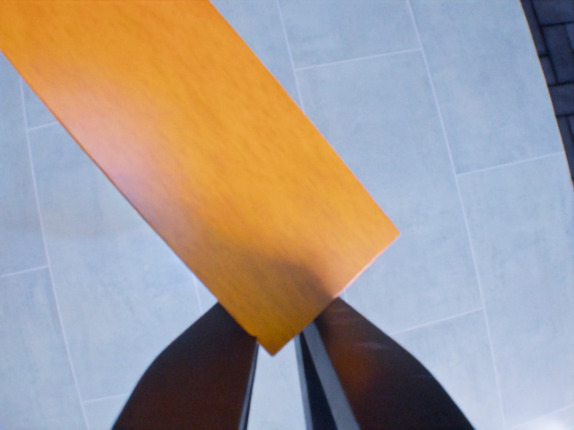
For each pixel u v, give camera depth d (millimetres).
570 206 341
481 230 335
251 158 79
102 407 309
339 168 83
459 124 339
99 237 316
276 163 80
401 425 57
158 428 52
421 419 58
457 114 339
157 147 75
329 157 83
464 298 331
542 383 331
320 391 94
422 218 332
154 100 75
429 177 335
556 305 335
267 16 334
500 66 344
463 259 332
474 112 340
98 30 72
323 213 82
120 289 315
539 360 332
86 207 317
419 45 341
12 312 308
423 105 338
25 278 311
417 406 61
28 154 316
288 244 81
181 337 75
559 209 340
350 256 84
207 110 77
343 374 68
